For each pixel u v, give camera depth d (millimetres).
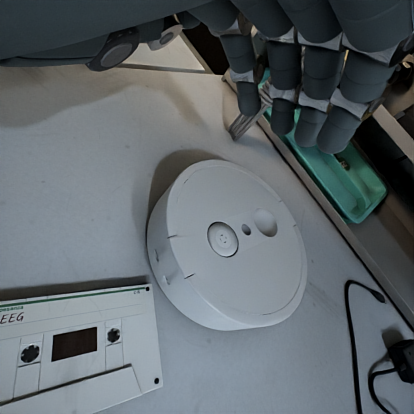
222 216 192
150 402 147
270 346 210
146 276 183
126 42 82
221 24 102
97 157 211
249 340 202
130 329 152
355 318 291
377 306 329
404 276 367
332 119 94
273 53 112
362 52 66
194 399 160
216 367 178
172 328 175
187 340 176
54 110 211
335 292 295
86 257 167
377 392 251
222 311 152
